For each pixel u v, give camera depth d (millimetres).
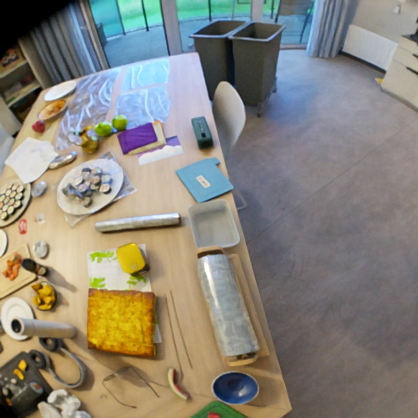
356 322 1527
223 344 622
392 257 1711
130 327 759
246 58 1606
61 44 1753
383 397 1300
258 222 1794
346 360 1424
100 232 928
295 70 2618
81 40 1950
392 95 2473
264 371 747
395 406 1262
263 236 1754
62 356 720
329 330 1507
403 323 1518
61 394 642
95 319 760
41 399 617
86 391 671
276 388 722
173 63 1433
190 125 1160
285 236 1757
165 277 869
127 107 1228
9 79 1762
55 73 2098
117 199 988
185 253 906
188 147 1101
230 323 637
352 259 1701
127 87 1317
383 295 1600
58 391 628
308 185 1927
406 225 1816
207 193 991
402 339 1472
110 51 2980
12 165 1069
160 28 3352
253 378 685
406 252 1728
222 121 1438
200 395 704
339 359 1427
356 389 1336
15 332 498
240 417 666
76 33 1723
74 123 1188
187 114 1194
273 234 1761
